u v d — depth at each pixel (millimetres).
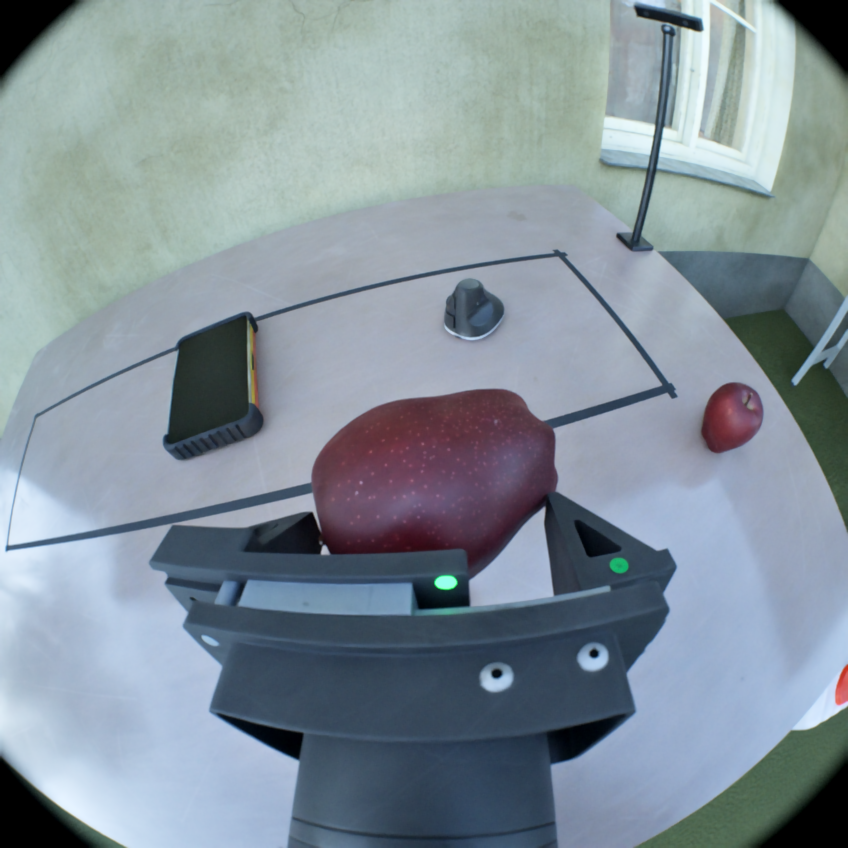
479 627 62
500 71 624
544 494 129
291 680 57
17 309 648
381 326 533
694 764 177
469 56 583
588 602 62
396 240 672
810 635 213
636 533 340
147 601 324
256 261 690
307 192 813
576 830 164
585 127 773
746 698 204
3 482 429
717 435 344
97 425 484
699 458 376
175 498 401
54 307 735
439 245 649
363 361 497
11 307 626
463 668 58
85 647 275
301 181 783
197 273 706
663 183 942
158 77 406
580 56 578
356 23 466
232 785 205
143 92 418
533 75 636
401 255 638
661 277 575
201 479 414
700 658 250
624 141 902
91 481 421
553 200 755
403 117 705
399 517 105
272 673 58
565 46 555
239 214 800
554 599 73
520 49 569
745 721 186
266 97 570
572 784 202
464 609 74
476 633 61
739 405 313
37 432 497
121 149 509
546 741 57
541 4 446
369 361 497
